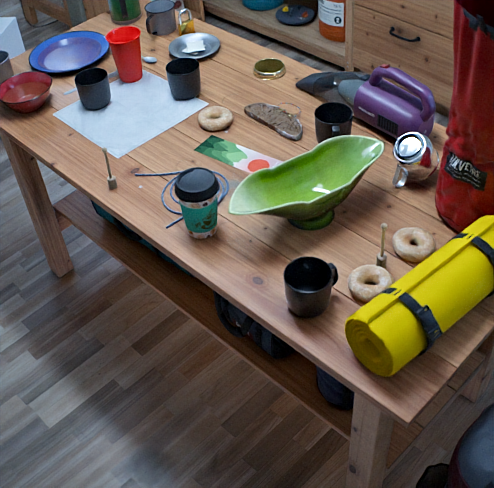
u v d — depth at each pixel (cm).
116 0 208.9
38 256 253.3
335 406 172.3
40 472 191.6
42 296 239.2
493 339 176.4
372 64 302.6
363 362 120.0
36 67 196.3
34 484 189.0
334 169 147.8
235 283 135.5
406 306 114.3
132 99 183.7
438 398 171.5
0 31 285.4
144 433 198.9
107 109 181.3
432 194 149.6
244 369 212.6
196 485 186.4
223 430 198.1
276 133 168.7
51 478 190.1
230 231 145.7
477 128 121.5
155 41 205.6
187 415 202.4
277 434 196.0
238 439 195.7
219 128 170.0
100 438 198.5
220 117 171.0
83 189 159.6
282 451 192.1
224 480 187.0
